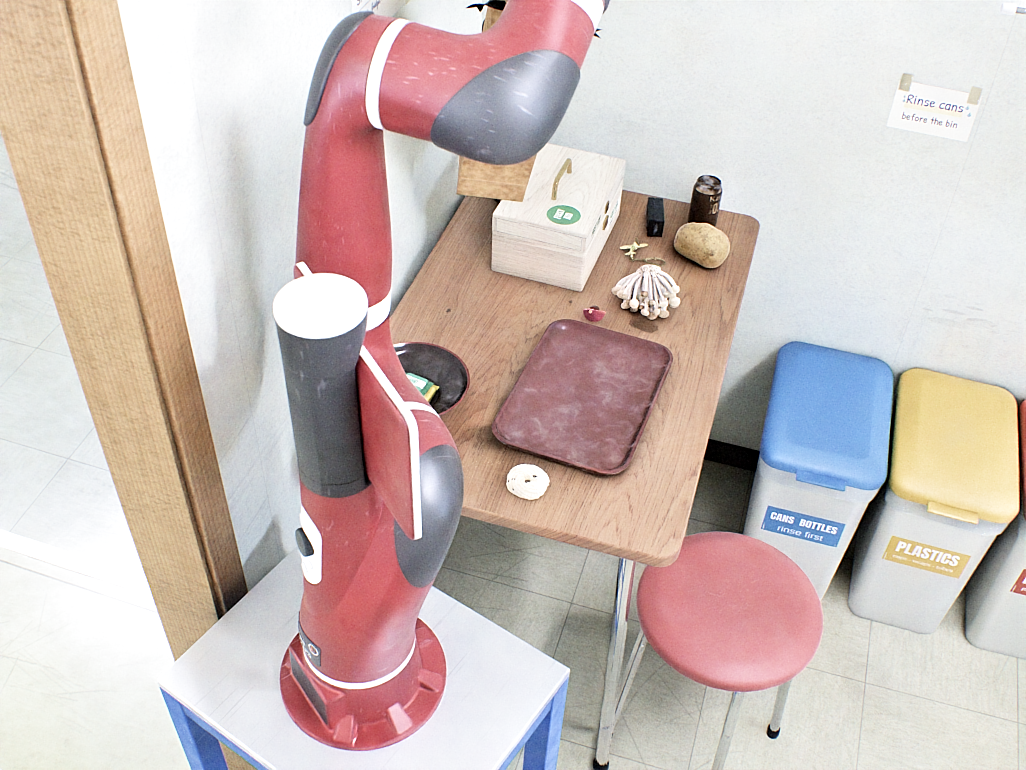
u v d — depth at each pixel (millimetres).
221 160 1179
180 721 1388
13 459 2470
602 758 1921
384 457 974
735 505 2425
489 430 1605
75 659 2093
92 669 2078
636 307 1778
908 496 1915
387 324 1219
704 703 2061
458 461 1157
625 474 1548
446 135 977
